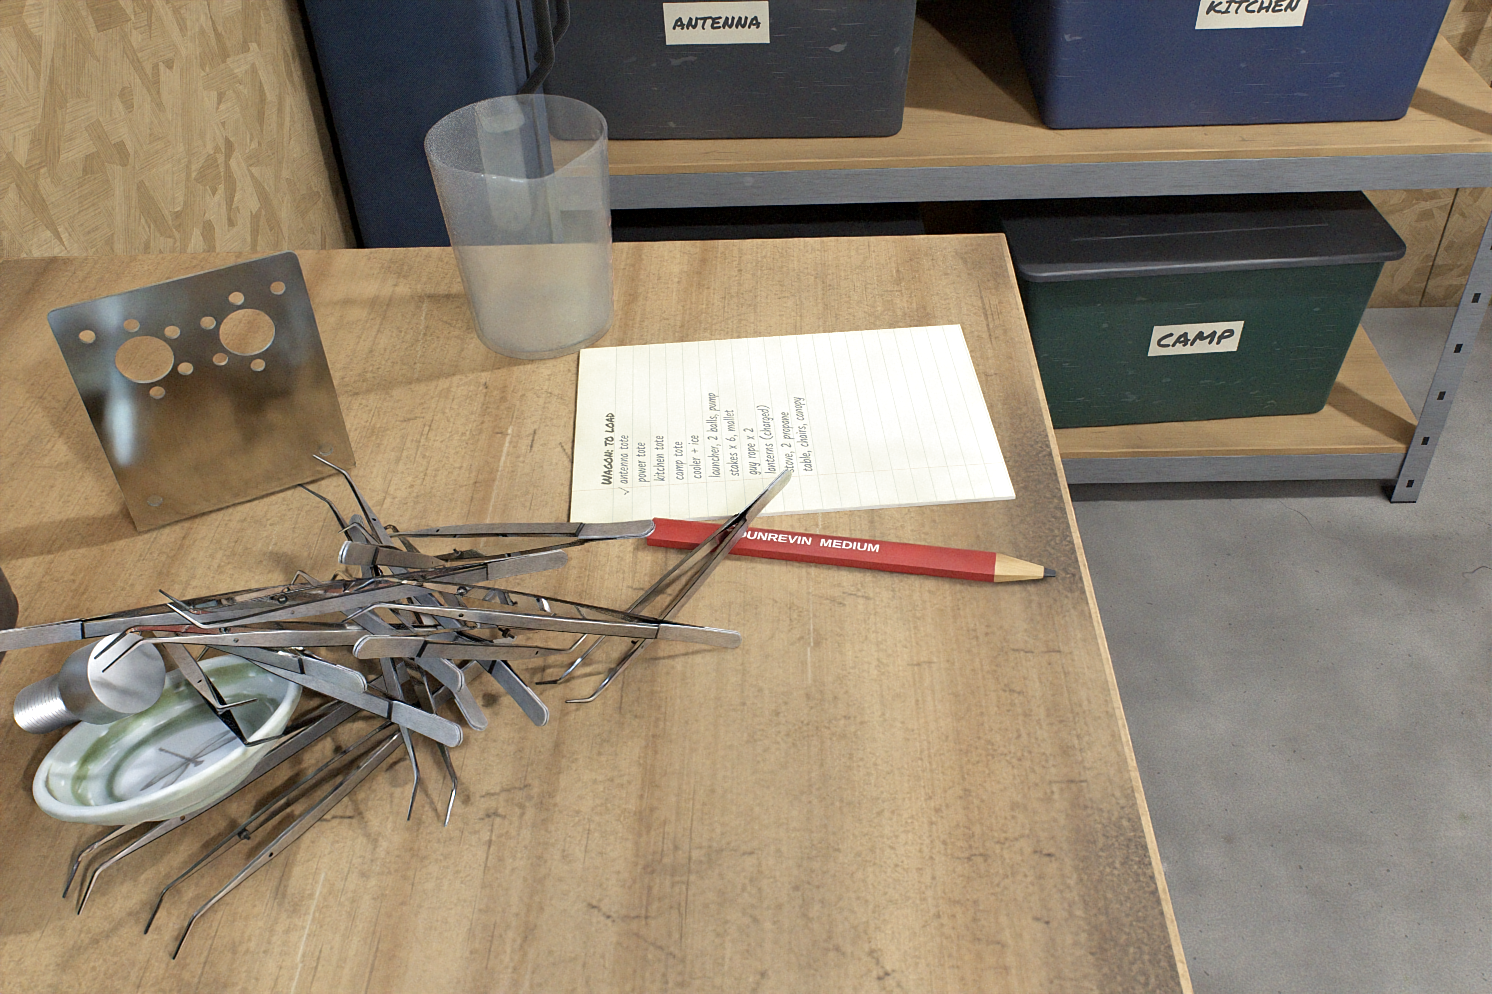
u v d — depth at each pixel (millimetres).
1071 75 1615
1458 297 2307
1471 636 1748
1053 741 513
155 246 1033
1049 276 1741
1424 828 1532
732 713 530
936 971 444
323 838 493
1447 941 1426
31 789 515
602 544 607
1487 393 2132
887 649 552
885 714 526
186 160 1088
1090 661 543
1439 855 1505
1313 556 1871
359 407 693
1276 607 1801
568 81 1640
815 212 1880
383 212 1433
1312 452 1897
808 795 499
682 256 794
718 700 535
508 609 578
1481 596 1801
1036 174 1636
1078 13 1563
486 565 547
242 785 500
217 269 567
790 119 1659
